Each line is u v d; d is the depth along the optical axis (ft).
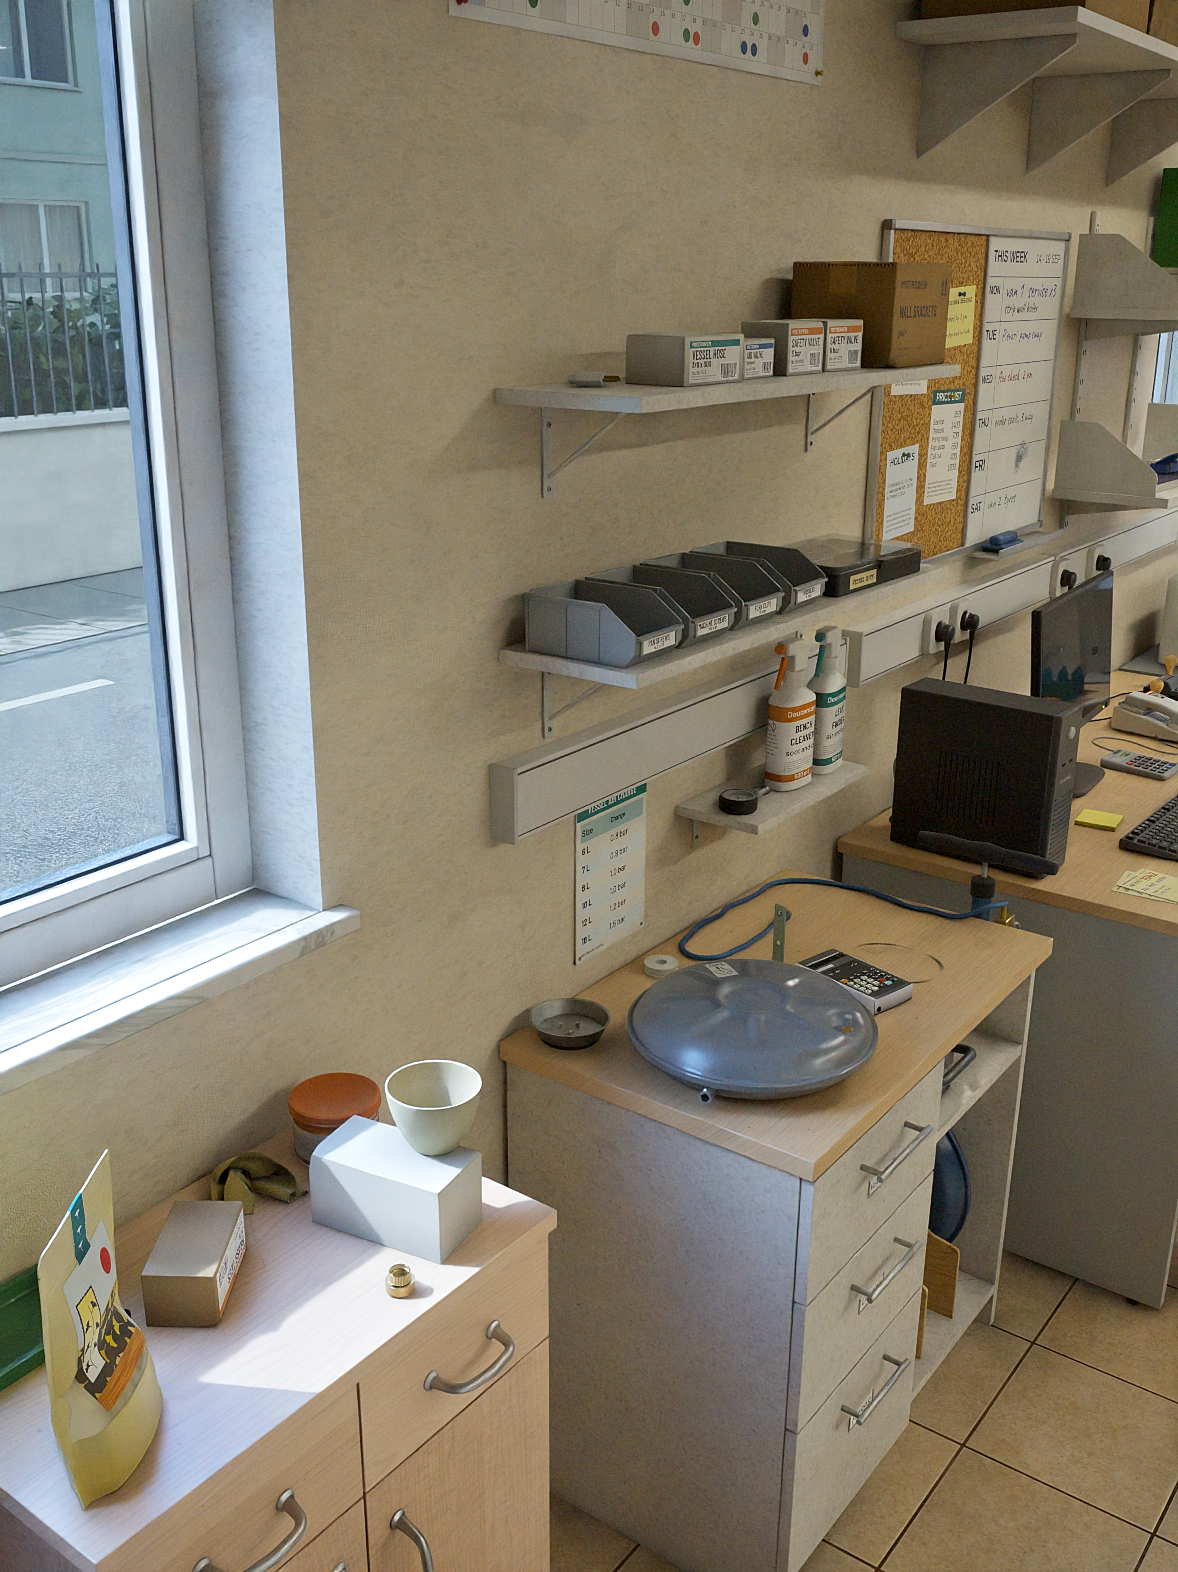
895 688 9.475
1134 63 8.656
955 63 8.016
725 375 6.117
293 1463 4.369
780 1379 6.240
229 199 4.965
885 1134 6.389
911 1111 6.592
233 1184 5.208
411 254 5.329
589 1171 6.608
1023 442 10.306
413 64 5.152
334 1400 4.425
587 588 6.275
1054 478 11.041
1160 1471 7.505
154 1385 4.212
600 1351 6.876
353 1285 4.827
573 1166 6.662
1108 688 10.594
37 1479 4.030
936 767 8.728
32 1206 4.815
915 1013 6.976
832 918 8.000
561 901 6.920
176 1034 5.171
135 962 5.201
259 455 5.199
